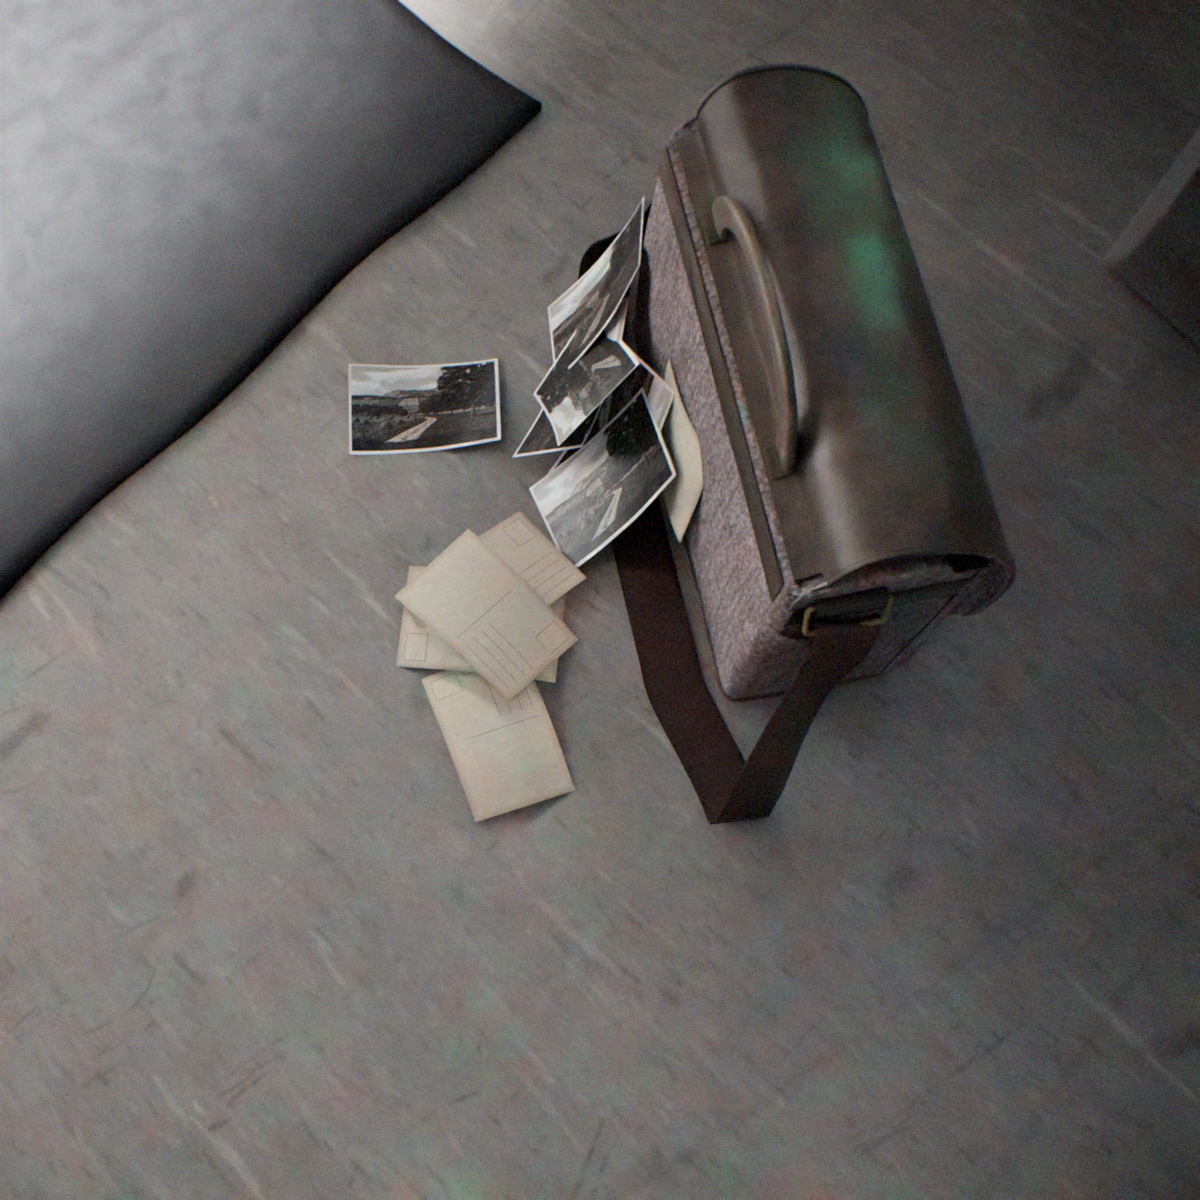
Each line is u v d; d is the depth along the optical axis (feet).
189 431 3.562
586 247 3.601
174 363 3.586
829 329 2.424
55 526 3.486
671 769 3.187
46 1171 3.068
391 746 3.269
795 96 2.578
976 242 3.495
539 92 3.756
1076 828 3.056
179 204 3.745
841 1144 2.919
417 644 3.311
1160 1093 2.880
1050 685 3.153
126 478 3.530
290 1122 3.047
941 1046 2.955
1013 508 3.282
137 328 3.637
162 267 3.689
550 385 3.426
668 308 2.958
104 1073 3.118
